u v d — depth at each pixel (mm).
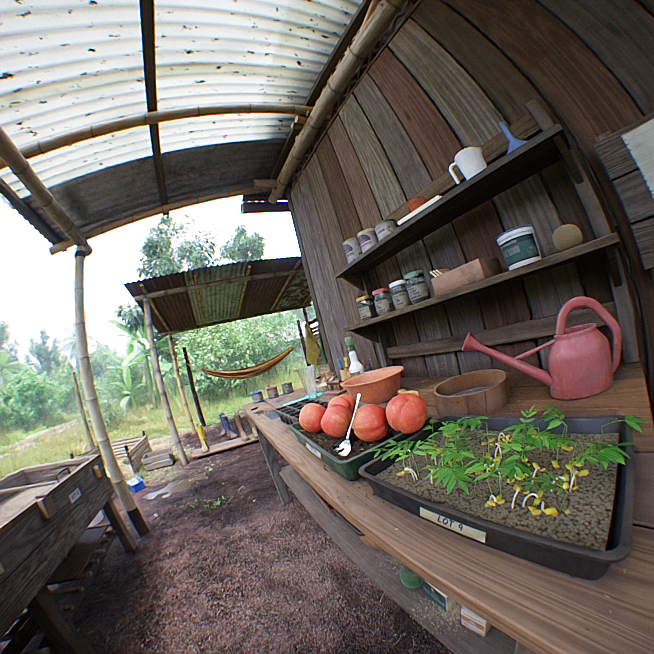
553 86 351
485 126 601
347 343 1270
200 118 1129
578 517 122
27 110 389
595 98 275
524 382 603
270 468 1553
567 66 287
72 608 300
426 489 286
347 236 1492
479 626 254
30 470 726
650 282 311
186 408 4163
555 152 395
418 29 591
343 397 679
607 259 359
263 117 1379
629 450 134
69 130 637
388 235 922
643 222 273
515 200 618
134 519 1106
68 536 480
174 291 2907
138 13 358
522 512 170
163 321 3786
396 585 495
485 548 174
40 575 263
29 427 6948
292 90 1212
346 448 487
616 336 334
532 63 359
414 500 252
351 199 1373
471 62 514
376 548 695
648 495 102
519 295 694
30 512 364
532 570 119
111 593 539
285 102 1309
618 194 307
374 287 1377
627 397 264
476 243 797
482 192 626
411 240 988
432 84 688
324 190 1596
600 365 336
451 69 589
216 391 7412
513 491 209
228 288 3713
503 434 316
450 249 905
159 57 599
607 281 422
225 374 4607
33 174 579
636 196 269
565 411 356
